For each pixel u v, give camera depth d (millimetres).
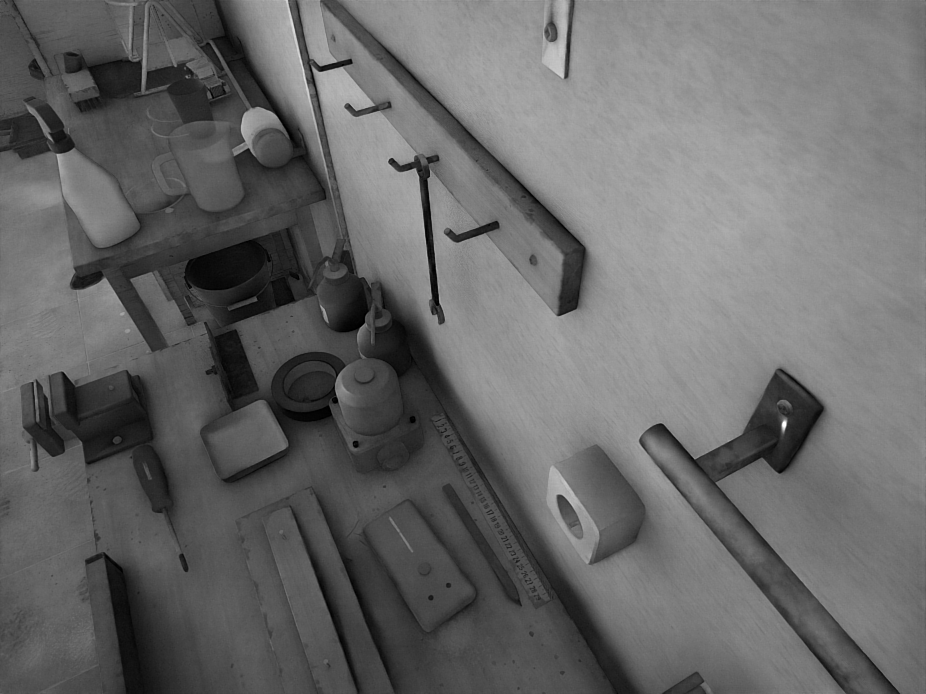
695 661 517
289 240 2225
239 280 2182
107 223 1086
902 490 268
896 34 203
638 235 369
